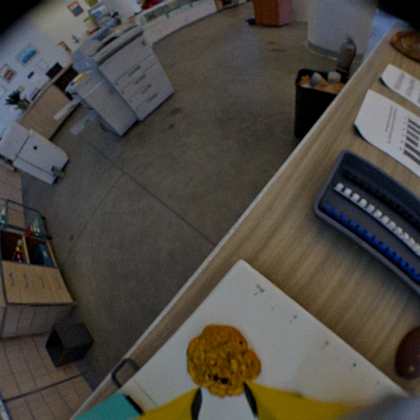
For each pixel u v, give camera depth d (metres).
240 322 0.167
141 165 1.584
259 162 1.250
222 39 2.017
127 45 0.982
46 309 1.081
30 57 2.024
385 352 0.153
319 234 0.219
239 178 1.264
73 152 2.191
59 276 1.441
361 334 0.172
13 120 2.945
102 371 1.225
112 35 0.855
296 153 0.255
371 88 0.234
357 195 0.199
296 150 0.256
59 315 1.243
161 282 1.250
